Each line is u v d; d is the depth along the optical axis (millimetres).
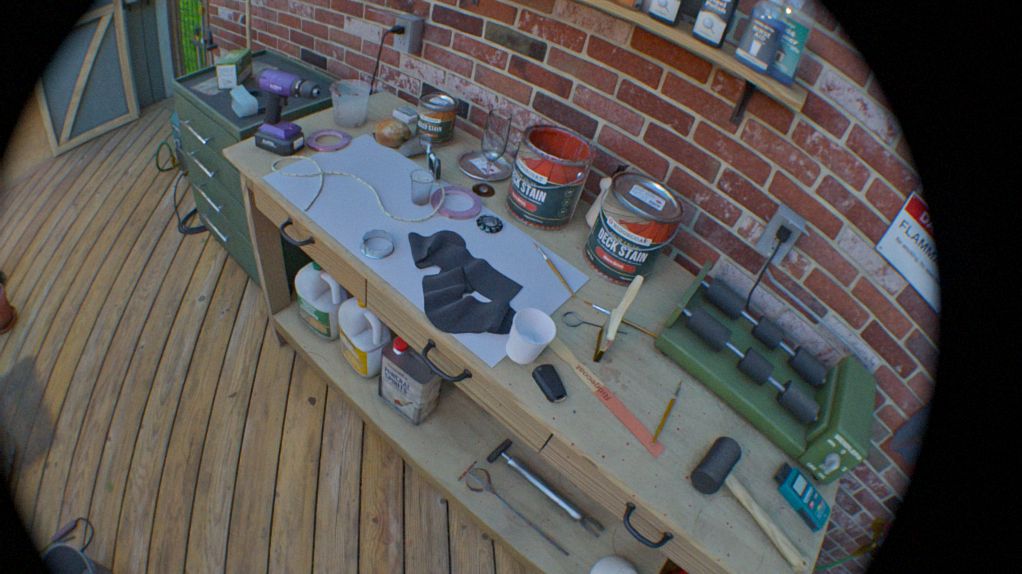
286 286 1619
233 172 1395
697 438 776
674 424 791
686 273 1074
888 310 758
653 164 1061
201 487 1386
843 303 853
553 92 1139
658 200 915
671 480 717
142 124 2801
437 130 1216
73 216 2104
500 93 1258
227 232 1755
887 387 824
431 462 1393
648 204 899
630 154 1091
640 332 923
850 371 743
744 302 879
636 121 1029
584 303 951
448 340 842
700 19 626
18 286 1725
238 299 1921
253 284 1985
